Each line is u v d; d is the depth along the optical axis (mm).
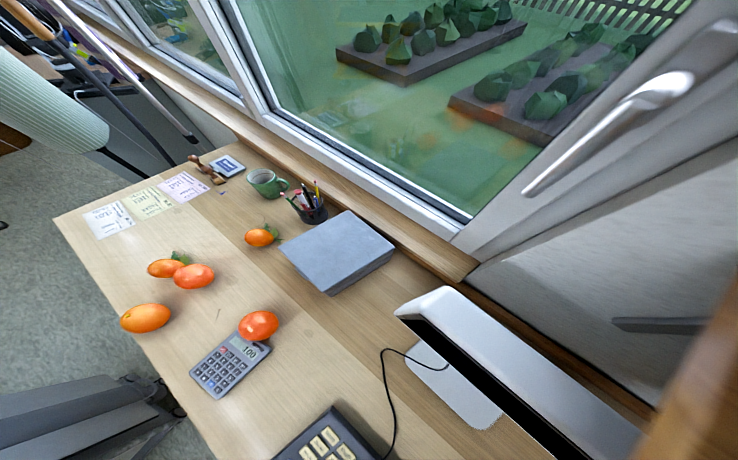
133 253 652
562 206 306
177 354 529
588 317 370
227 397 489
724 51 132
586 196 276
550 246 305
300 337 546
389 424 468
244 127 815
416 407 481
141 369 1261
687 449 109
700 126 178
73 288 1480
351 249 526
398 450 448
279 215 716
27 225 1711
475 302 578
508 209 344
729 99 161
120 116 1213
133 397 954
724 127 171
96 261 641
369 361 522
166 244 666
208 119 1079
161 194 755
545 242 305
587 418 183
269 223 702
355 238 540
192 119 1372
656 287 251
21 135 2087
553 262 324
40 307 1422
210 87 864
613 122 157
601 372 487
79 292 1467
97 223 700
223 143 1320
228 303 585
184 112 1364
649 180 228
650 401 449
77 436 725
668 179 195
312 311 576
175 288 604
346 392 494
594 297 326
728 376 123
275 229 680
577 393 191
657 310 273
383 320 565
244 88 622
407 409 480
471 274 529
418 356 517
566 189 264
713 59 136
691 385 129
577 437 178
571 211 303
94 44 622
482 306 568
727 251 185
